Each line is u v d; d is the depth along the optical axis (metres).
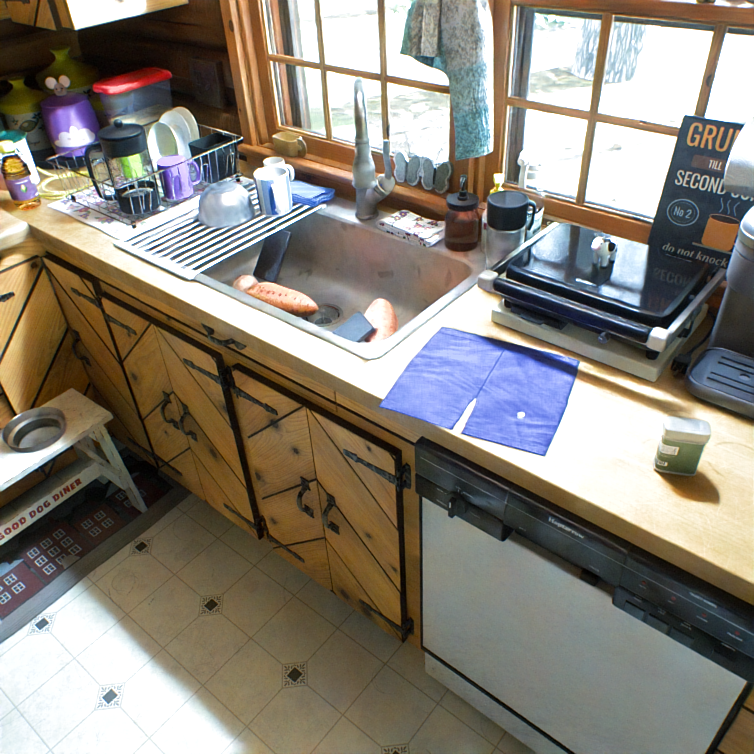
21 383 2.018
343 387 1.276
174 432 1.960
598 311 1.183
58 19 1.736
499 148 1.573
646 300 1.192
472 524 1.199
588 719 1.317
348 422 1.368
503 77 1.477
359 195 1.736
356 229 1.767
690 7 1.188
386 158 1.641
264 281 1.947
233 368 1.527
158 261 1.625
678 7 1.200
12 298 1.901
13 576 2.051
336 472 1.466
